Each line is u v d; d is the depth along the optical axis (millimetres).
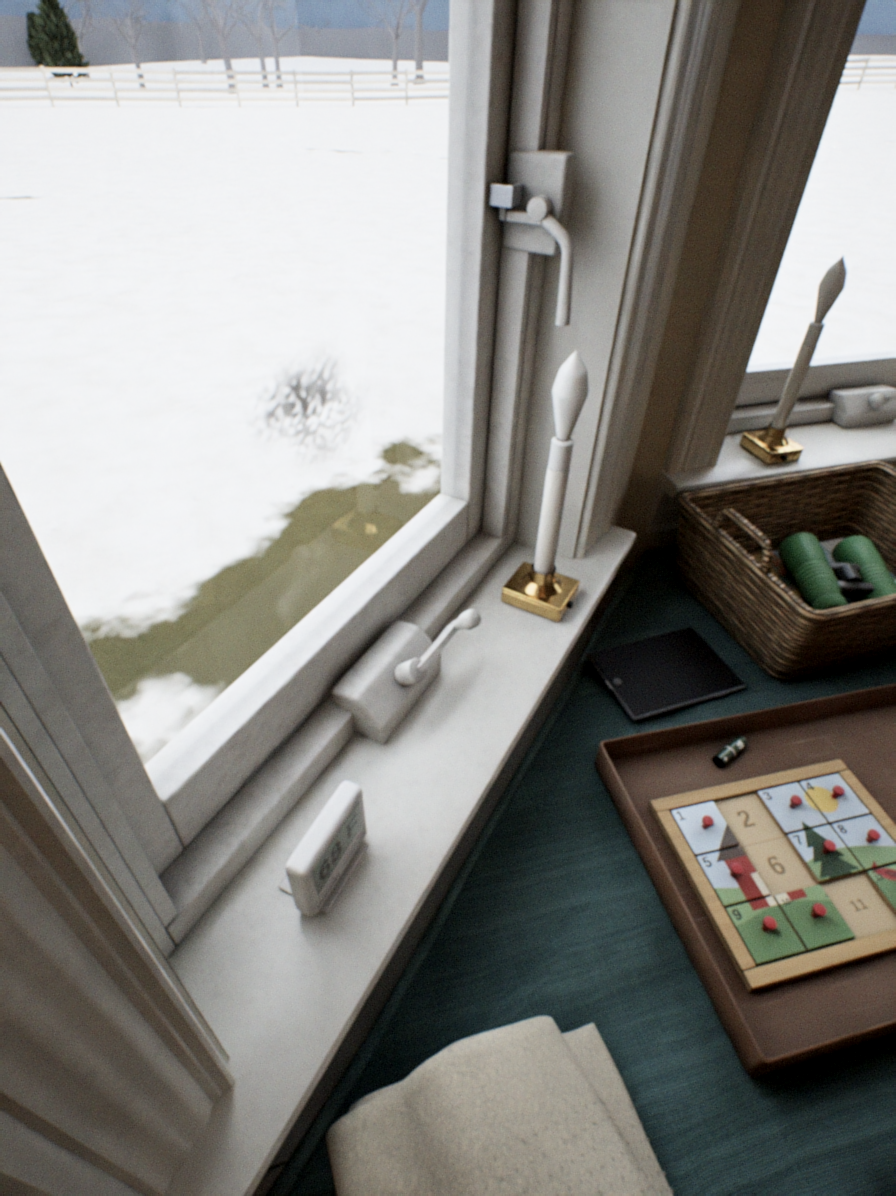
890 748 746
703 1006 549
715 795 683
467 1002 550
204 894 463
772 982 548
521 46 502
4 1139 227
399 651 611
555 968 568
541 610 718
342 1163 394
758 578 793
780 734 758
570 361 569
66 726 310
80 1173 277
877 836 636
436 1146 368
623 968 569
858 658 842
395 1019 542
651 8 485
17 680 279
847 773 707
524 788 712
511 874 635
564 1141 383
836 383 1114
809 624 738
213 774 478
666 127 526
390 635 629
